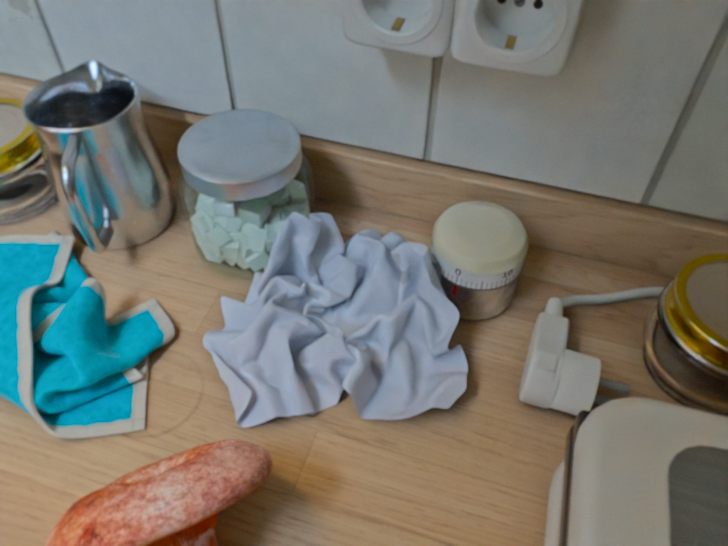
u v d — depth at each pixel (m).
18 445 0.369
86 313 0.387
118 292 0.446
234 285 0.450
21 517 0.341
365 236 0.442
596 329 0.426
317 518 0.342
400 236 0.439
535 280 0.455
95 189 0.431
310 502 0.347
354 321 0.428
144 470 0.320
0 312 0.397
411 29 0.347
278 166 0.399
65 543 0.256
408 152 0.460
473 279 0.397
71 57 0.497
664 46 0.351
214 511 0.261
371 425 0.378
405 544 0.333
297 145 0.413
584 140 0.408
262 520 0.341
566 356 0.369
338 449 0.368
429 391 0.386
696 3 0.330
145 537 0.248
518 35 0.346
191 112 0.504
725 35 0.340
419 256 0.412
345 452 0.367
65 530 0.263
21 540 0.333
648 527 0.253
